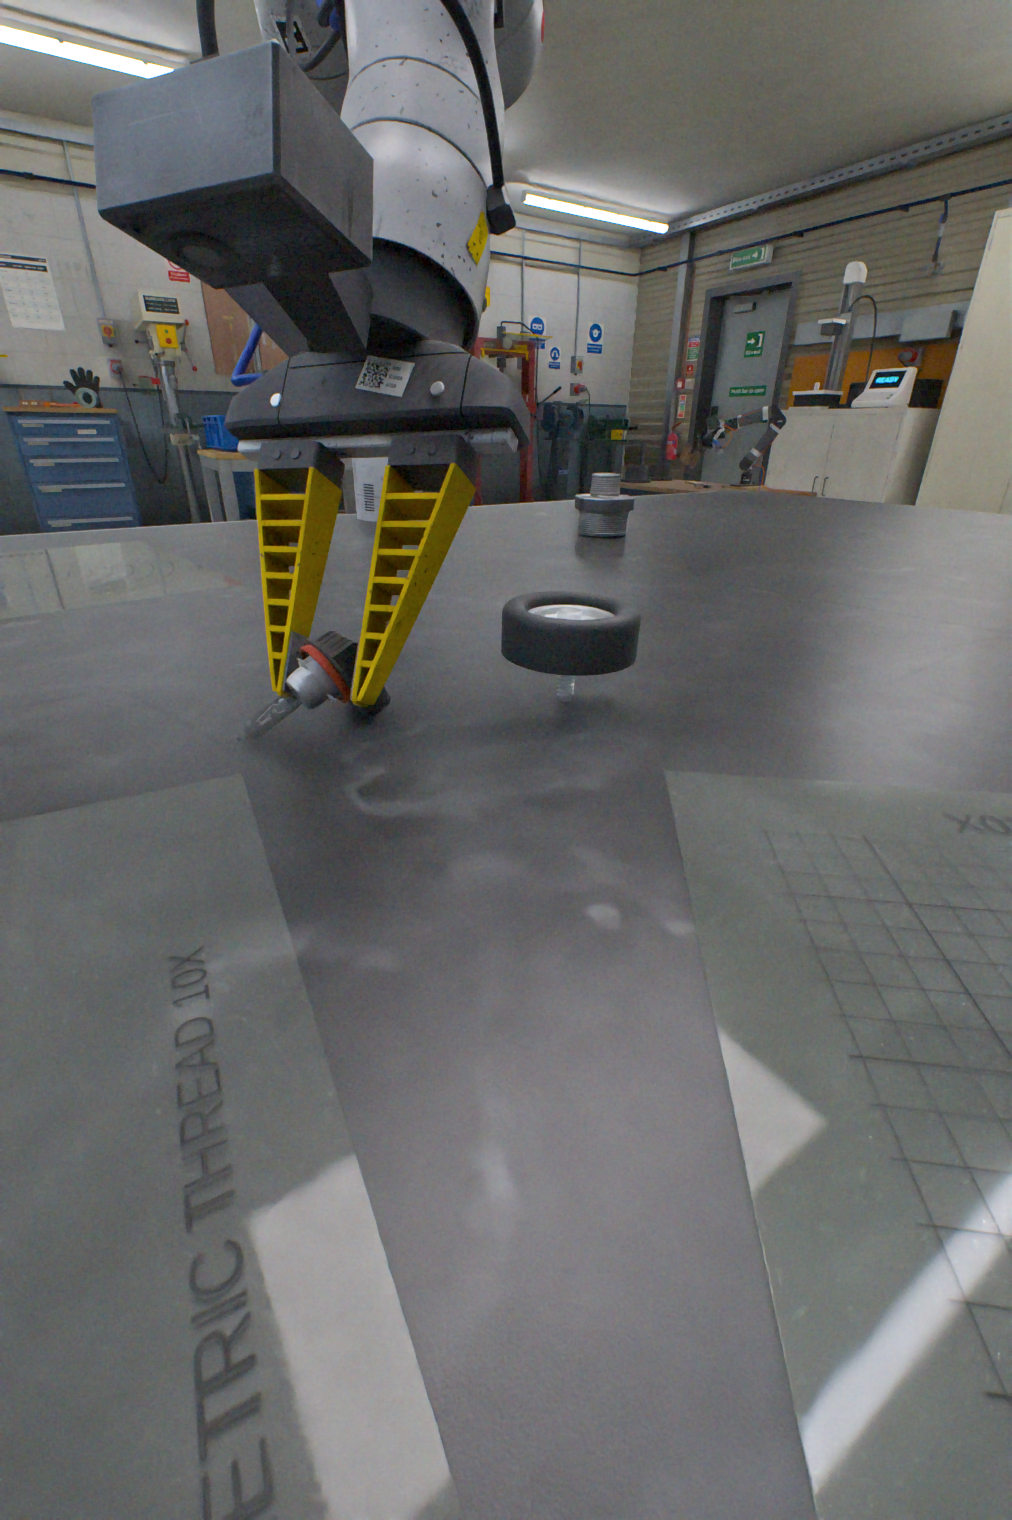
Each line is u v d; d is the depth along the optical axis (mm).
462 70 254
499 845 193
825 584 526
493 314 5922
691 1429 81
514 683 315
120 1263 96
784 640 384
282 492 291
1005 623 423
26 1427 80
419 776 231
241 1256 96
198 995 141
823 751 251
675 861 186
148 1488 76
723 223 5652
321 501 274
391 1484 76
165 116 174
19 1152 110
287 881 177
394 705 289
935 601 476
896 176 4507
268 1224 101
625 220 5499
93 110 182
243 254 203
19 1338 88
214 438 2370
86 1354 87
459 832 199
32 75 3520
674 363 6317
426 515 264
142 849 189
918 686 317
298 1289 93
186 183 175
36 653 350
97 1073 124
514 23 292
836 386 4705
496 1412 82
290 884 176
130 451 4863
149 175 179
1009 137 3959
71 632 386
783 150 4369
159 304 4150
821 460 4667
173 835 196
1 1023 134
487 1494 75
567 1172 108
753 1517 74
